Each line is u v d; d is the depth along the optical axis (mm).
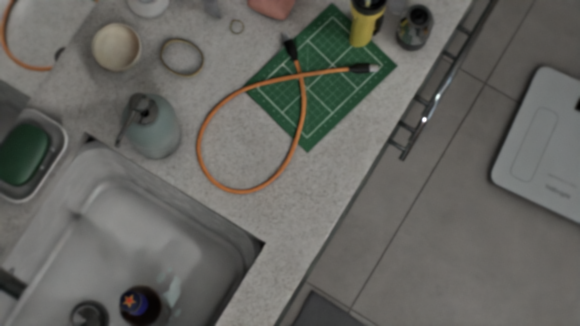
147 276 1543
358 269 2239
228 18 1449
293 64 1433
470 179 2278
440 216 2262
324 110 1420
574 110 2277
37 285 1541
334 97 1424
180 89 1429
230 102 1425
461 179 2278
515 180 2247
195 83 1431
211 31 1446
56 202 1467
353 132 1416
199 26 1447
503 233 2254
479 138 2296
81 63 1437
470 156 2288
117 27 1423
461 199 2269
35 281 1540
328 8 1449
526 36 2343
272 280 1377
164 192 1495
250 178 1404
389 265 2241
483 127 2301
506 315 2219
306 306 2217
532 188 2243
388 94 1427
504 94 2317
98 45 1423
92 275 1543
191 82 1431
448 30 1445
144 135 1299
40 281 1542
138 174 1488
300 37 1441
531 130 2269
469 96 2315
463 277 2235
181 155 1411
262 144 1413
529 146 2261
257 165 1408
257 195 1399
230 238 1516
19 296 1272
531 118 2274
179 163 1408
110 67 1419
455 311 2221
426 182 2278
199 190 1401
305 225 1391
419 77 1432
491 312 2220
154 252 1550
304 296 2228
